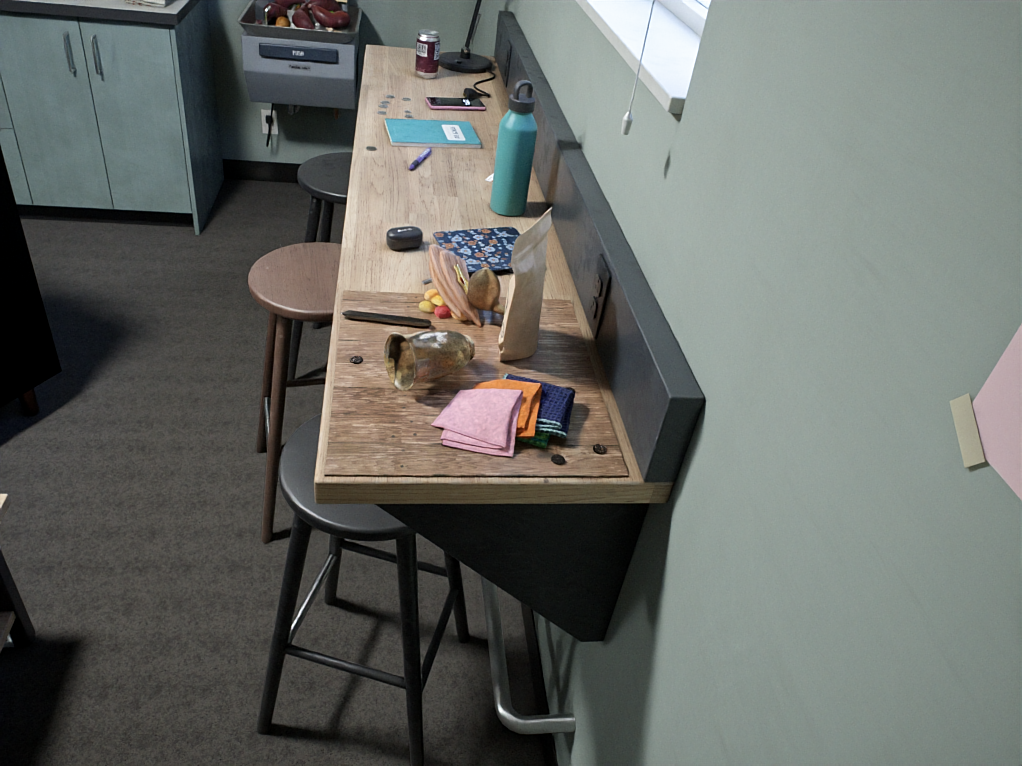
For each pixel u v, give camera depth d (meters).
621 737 1.165
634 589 1.128
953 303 0.512
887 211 0.582
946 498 0.513
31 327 2.121
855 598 0.608
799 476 0.695
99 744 1.563
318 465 0.927
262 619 1.845
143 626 1.789
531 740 1.690
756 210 0.790
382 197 1.536
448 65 2.280
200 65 3.170
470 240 1.413
